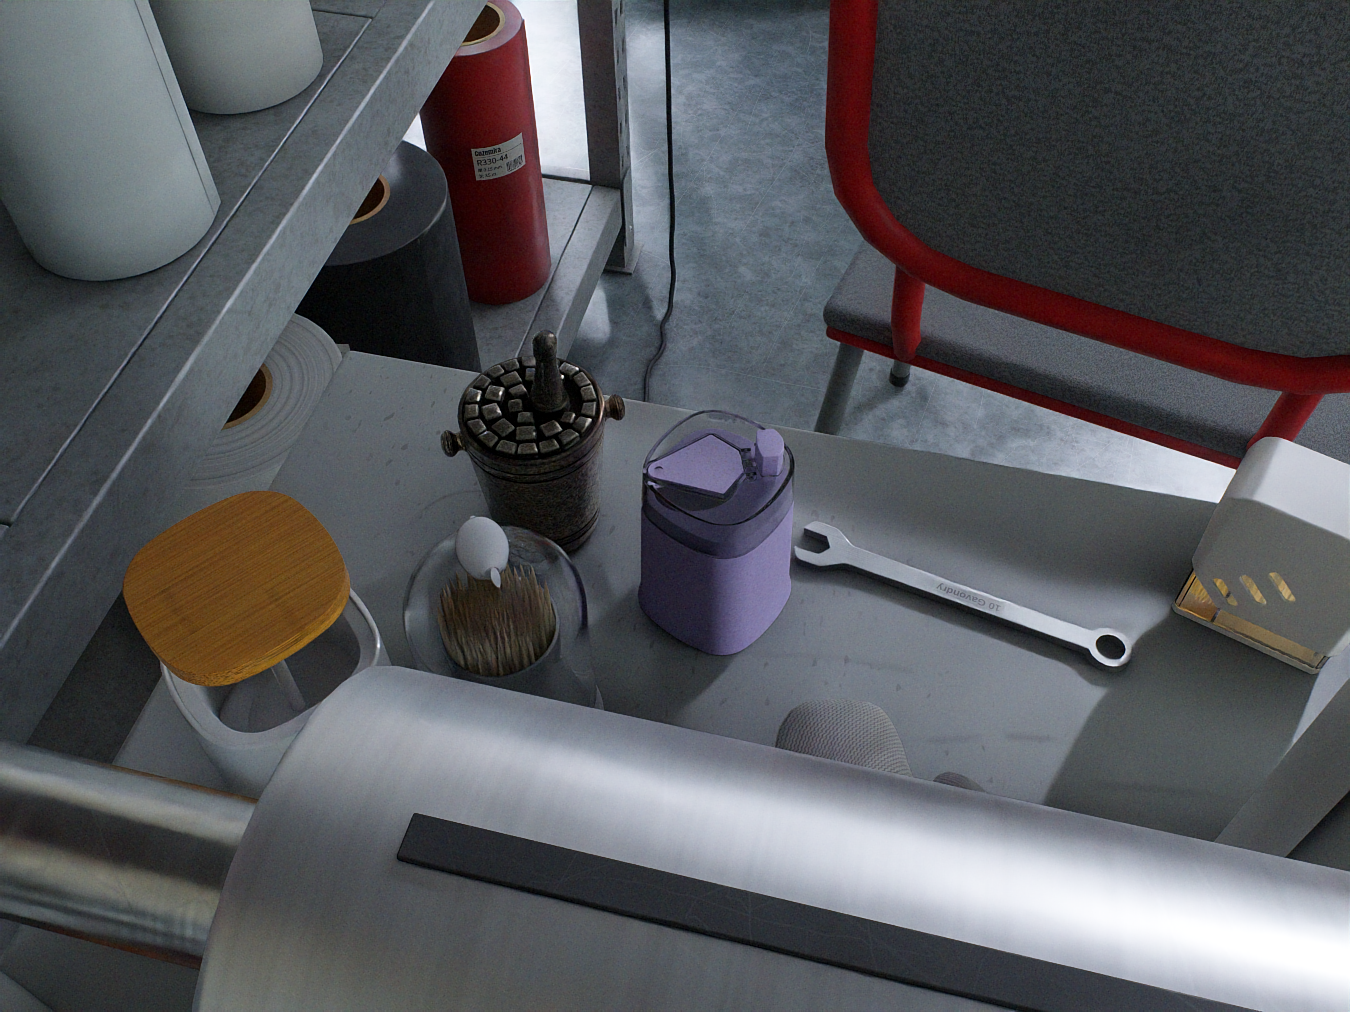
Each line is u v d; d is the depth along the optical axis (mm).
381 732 162
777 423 1548
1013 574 532
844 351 1081
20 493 648
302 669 439
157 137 707
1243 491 458
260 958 145
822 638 513
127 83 675
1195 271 796
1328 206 713
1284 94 668
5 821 177
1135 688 497
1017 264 861
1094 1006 136
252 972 145
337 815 152
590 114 1538
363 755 158
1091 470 1497
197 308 732
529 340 1443
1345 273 747
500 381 501
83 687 1165
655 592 503
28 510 640
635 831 151
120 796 180
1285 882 154
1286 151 696
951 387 1583
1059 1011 136
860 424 1546
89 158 684
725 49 2057
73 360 707
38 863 175
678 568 477
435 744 161
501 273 1442
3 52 628
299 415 970
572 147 1897
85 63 649
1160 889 149
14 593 608
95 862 174
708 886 145
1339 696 322
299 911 146
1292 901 150
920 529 547
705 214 1797
